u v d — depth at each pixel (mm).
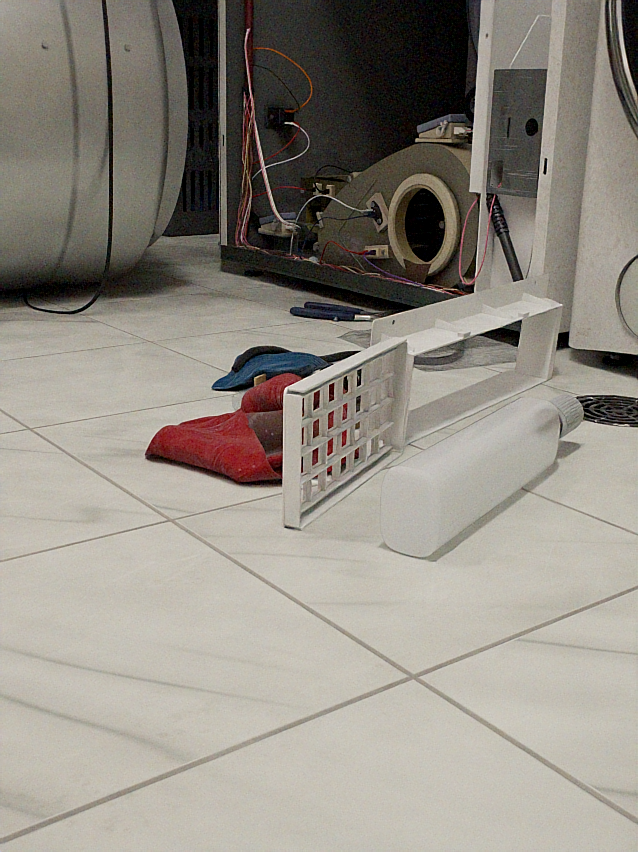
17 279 1760
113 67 1584
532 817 523
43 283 1821
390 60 2242
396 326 1093
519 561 815
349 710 611
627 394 1296
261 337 1561
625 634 706
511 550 835
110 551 817
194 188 2782
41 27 1526
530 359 1355
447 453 837
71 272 1793
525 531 873
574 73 1382
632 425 1171
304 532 861
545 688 638
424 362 1415
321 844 500
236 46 2015
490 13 1454
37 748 569
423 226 1830
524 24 1489
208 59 2570
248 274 2101
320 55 2134
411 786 544
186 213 2663
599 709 617
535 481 989
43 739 577
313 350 1487
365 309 1789
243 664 658
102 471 990
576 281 1418
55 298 1825
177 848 496
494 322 1204
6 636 686
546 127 1402
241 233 2092
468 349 1452
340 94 2187
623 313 1349
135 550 820
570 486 978
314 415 881
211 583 767
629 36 1211
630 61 1215
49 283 1830
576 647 688
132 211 1706
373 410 988
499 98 1477
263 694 625
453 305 1184
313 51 2121
